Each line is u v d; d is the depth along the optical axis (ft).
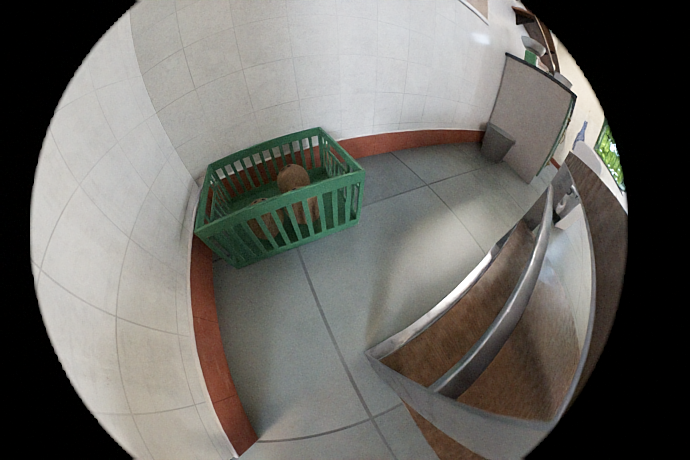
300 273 1.464
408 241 1.575
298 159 2.052
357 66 1.314
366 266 1.465
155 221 0.856
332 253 1.557
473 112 2.245
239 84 1.096
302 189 1.102
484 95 1.879
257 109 1.389
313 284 1.403
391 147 2.429
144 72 0.412
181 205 1.277
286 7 0.569
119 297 0.369
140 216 0.693
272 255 1.554
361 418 0.743
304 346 1.116
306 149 1.981
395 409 0.754
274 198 1.071
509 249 0.856
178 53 0.510
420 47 1.132
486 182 2.081
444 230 1.615
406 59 1.292
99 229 0.319
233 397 0.771
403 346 0.660
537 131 1.315
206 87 0.955
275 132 1.683
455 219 1.687
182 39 0.413
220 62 0.825
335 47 1.076
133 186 0.633
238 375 0.949
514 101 1.498
